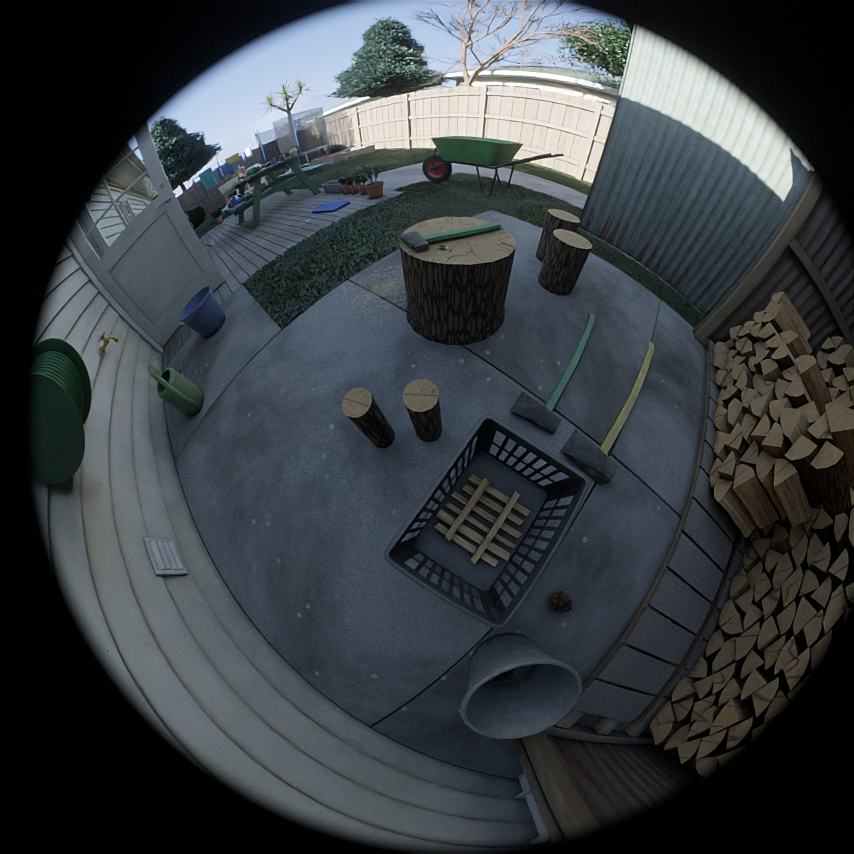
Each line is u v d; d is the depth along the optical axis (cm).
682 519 68.5
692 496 65.5
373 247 125.4
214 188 294.8
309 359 91.0
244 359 91.3
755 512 42.9
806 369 23.6
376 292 106.9
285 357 91.4
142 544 25.6
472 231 68.4
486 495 73.4
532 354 94.7
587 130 174.8
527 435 81.6
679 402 90.6
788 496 26.3
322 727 26.4
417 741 35.0
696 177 52.2
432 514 69.0
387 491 73.0
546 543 68.3
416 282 73.2
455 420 82.8
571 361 91.6
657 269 134.7
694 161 42.9
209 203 327.5
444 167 169.6
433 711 42.9
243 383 86.1
